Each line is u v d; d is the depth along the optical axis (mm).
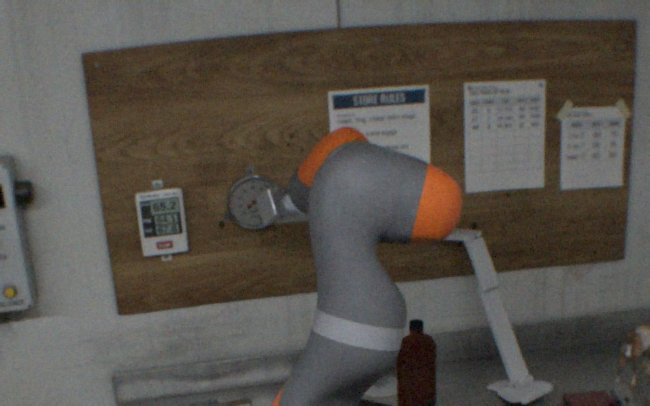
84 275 2041
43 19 1759
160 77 1849
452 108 1984
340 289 1279
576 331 2304
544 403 2066
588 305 2295
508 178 2080
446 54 1922
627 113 2048
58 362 2129
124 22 1793
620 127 2062
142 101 1867
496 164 2061
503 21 1905
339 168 1237
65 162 1912
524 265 2198
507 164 2065
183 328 2144
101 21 1783
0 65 1787
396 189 1234
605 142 2075
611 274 2263
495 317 2066
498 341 2066
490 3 1893
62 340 2105
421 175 1246
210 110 1901
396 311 1303
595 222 2173
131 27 1800
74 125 1877
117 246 2009
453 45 1915
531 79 1978
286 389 1379
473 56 1933
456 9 1889
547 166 2085
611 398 2067
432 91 1958
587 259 2217
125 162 1923
